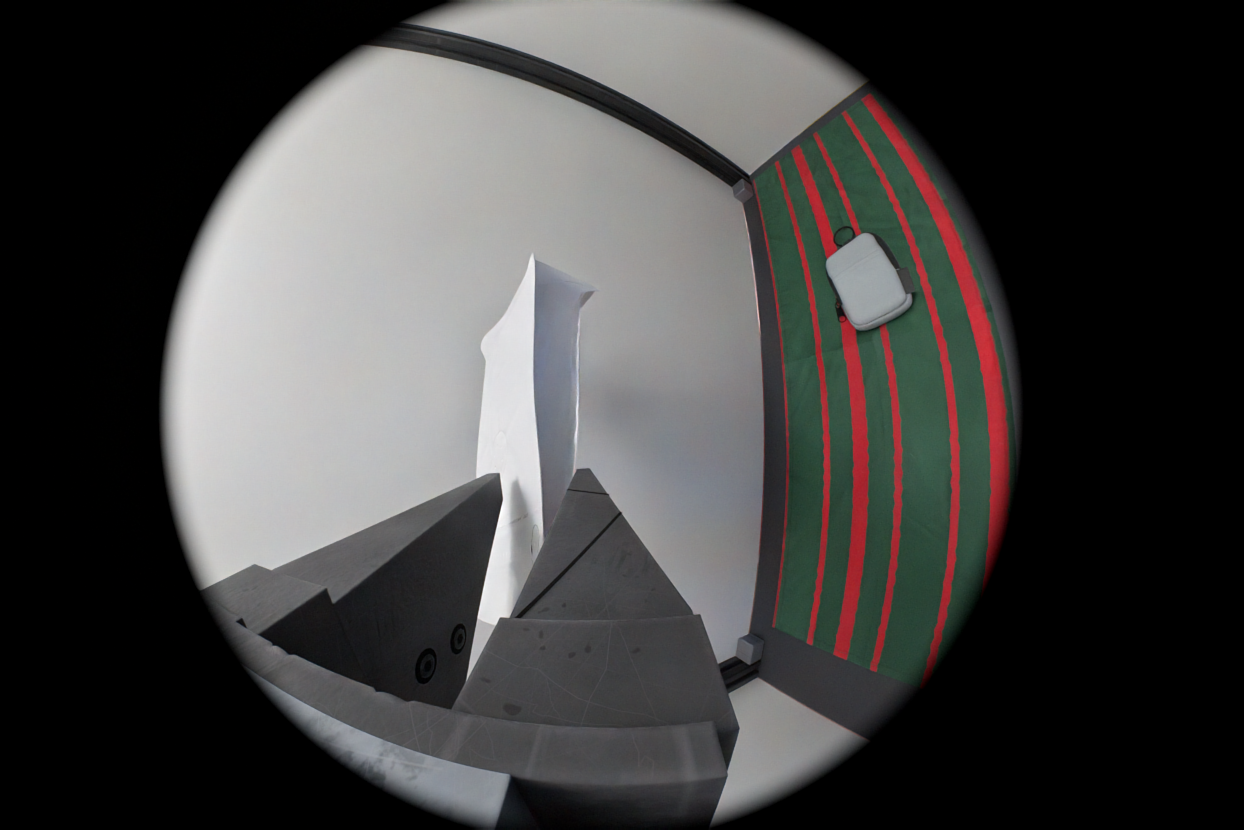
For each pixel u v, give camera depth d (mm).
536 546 85
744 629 336
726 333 377
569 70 296
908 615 177
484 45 245
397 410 209
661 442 309
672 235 360
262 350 166
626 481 285
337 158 196
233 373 153
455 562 71
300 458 173
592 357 286
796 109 296
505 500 116
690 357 342
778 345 380
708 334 361
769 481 367
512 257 263
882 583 210
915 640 162
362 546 53
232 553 137
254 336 163
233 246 153
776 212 388
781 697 256
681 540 305
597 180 321
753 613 341
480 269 249
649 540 288
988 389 149
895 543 209
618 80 311
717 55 251
